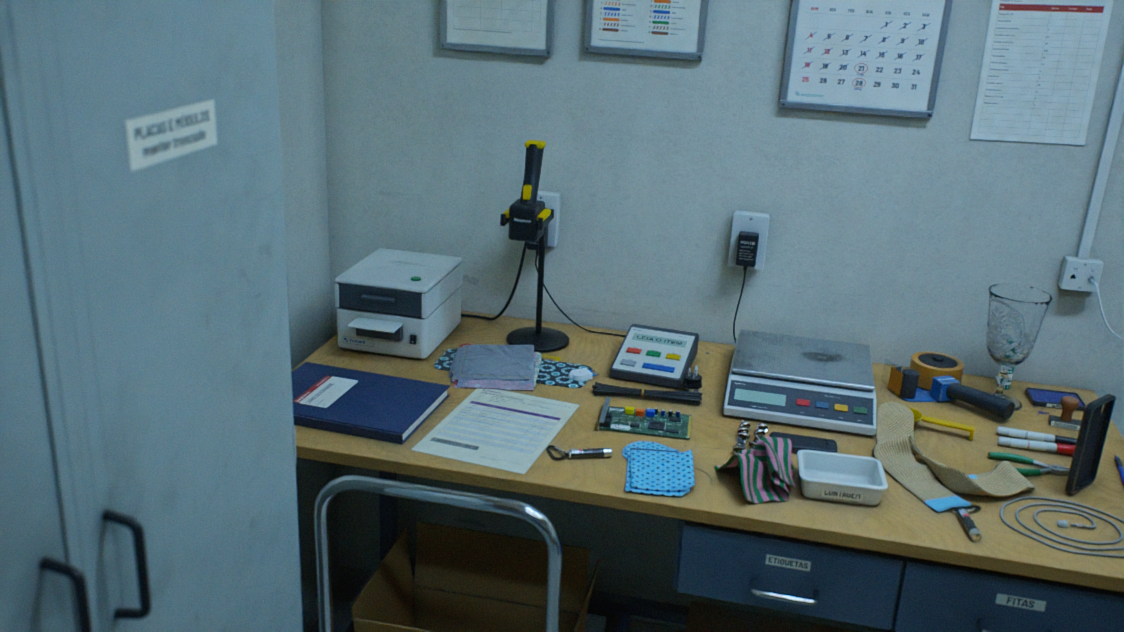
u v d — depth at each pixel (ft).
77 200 3.146
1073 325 7.064
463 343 7.419
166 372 3.720
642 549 8.425
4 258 2.883
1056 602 5.221
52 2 2.946
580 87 7.305
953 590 5.329
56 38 2.978
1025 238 6.950
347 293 7.019
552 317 7.935
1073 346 7.109
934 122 6.842
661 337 7.231
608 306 7.799
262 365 4.418
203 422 4.008
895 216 7.097
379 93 7.665
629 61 7.168
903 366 7.393
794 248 7.329
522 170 7.604
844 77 6.834
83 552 3.370
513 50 7.273
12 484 3.025
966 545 5.195
